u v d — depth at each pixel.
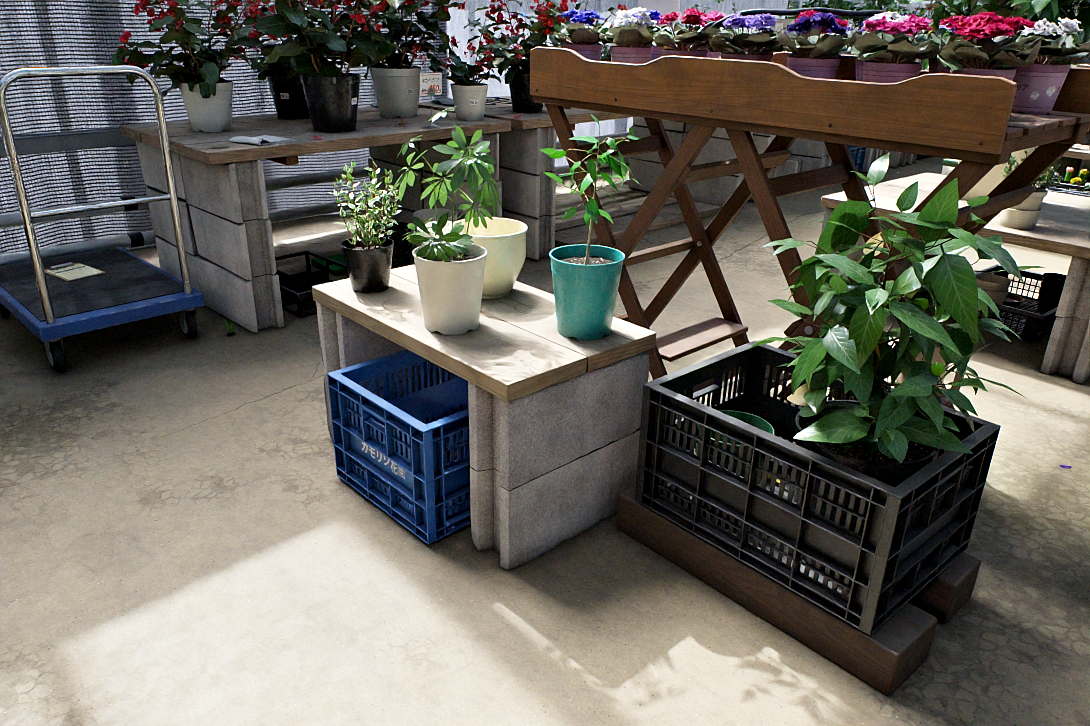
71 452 2.021
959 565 1.518
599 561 1.657
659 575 1.619
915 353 1.411
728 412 1.686
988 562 1.674
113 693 1.321
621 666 1.393
